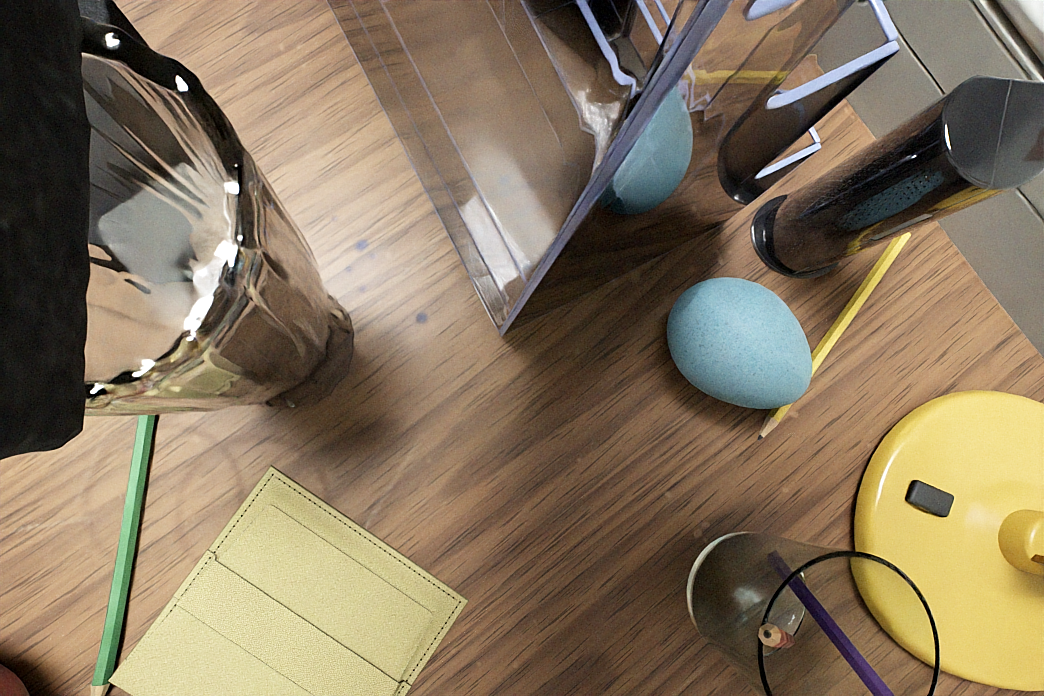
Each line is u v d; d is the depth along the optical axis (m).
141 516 0.315
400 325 0.337
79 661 0.307
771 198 0.370
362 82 0.344
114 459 0.315
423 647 0.325
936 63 0.404
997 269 0.460
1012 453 0.355
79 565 0.310
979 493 0.348
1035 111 0.240
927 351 0.376
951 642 0.346
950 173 0.239
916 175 0.252
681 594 0.347
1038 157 0.239
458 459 0.336
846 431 0.366
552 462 0.343
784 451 0.360
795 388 0.315
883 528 0.346
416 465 0.333
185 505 0.318
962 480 0.349
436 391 0.337
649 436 0.351
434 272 0.342
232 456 0.322
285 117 0.337
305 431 0.327
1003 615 0.346
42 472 0.310
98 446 0.314
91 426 0.315
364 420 0.332
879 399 0.370
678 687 0.343
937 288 0.380
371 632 0.317
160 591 0.313
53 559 0.308
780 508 0.358
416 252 0.341
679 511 0.350
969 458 0.352
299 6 0.343
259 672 0.309
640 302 0.356
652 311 0.356
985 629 0.346
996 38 0.374
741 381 0.308
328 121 0.340
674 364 0.356
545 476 0.342
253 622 0.309
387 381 0.335
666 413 0.353
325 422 0.329
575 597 0.339
